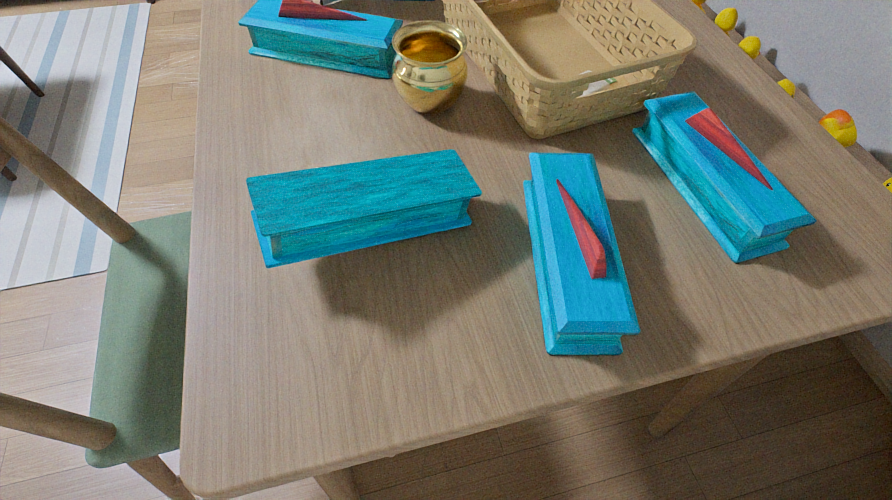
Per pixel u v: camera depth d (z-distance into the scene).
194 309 0.461
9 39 1.886
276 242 0.426
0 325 1.204
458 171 0.502
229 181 0.556
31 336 1.189
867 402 1.153
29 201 1.426
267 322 0.455
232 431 0.398
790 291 0.492
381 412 0.410
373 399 0.416
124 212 1.419
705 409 1.132
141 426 0.650
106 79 1.762
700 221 0.541
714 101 0.666
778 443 1.093
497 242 0.517
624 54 0.680
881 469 1.067
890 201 0.567
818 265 0.511
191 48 1.895
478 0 0.755
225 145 0.589
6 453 1.035
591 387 0.428
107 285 0.779
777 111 0.657
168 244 0.819
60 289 1.266
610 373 0.436
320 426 0.402
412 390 0.422
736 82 0.692
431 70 0.567
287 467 0.384
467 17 0.644
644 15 0.635
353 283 0.483
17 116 1.635
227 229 0.517
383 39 0.636
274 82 0.662
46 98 1.692
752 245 0.502
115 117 1.646
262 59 0.692
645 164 0.591
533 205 0.536
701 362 0.445
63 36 1.908
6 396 0.512
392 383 0.425
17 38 1.891
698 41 0.750
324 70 0.681
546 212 0.475
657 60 0.551
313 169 0.461
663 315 0.472
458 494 1.014
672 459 1.066
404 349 0.444
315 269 0.491
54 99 1.690
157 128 1.628
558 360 0.442
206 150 0.584
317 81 0.666
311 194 0.441
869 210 0.558
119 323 0.735
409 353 0.442
